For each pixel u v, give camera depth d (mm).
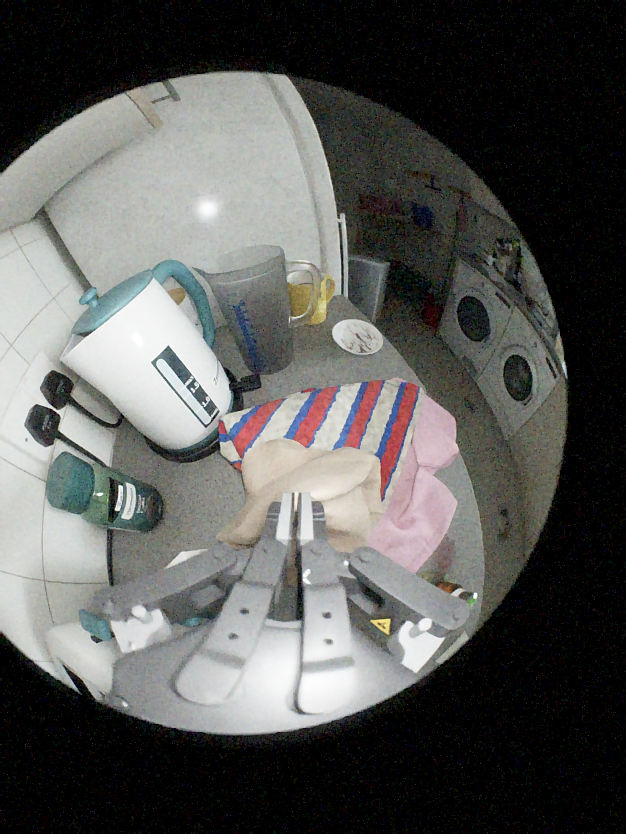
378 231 1748
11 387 161
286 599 160
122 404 207
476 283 535
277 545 66
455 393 952
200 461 296
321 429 234
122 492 193
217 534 230
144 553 231
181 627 111
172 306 196
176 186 216
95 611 140
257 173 212
